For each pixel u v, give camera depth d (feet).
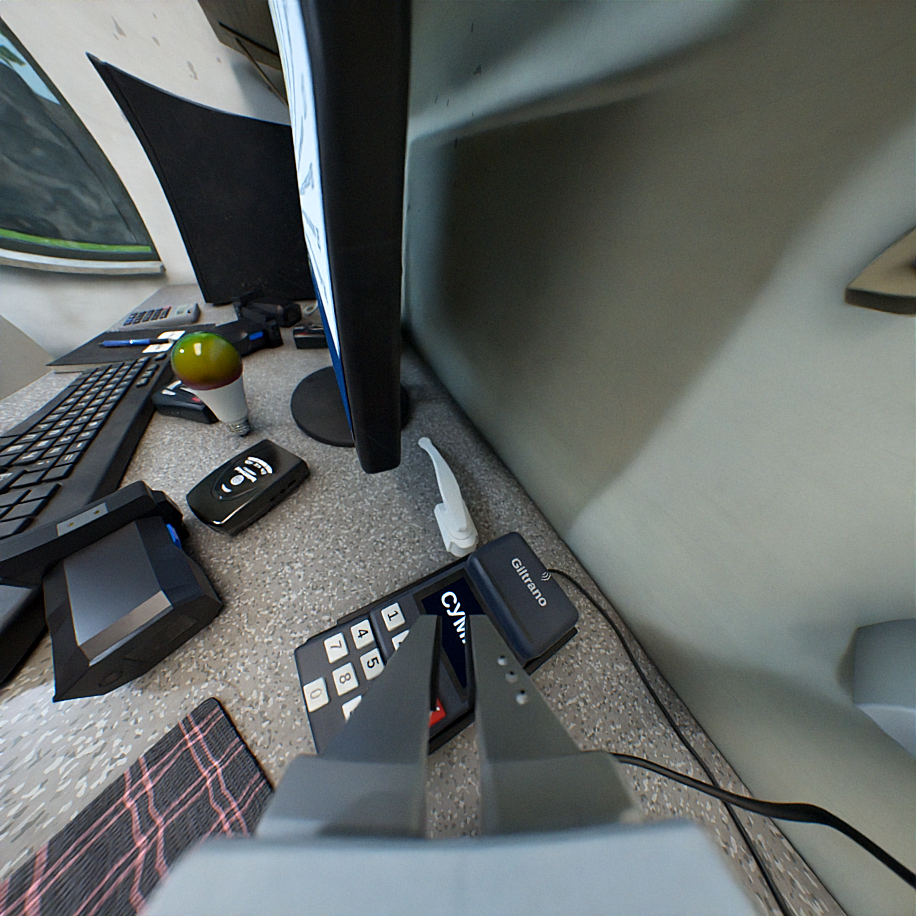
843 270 0.268
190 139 1.218
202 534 0.674
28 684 0.402
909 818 0.319
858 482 0.294
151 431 0.890
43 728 0.374
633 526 0.642
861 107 0.242
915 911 0.344
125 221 15.466
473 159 0.830
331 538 0.747
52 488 0.589
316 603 0.619
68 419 0.774
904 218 0.234
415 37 0.933
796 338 0.321
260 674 0.494
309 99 0.183
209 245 1.581
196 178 1.328
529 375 0.863
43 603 0.452
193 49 1.424
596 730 0.518
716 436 0.446
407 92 0.175
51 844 0.313
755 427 0.391
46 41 1.305
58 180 13.518
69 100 1.387
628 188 0.461
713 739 0.522
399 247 0.259
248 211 1.566
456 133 0.868
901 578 0.276
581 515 0.794
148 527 0.528
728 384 0.413
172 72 1.439
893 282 0.234
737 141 0.312
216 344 0.709
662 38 0.348
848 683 0.328
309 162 0.280
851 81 0.245
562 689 0.572
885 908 0.364
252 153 1.374
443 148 0.965
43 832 0.324
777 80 0.276
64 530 0.433
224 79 1.523
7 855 0.316
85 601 0.396
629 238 0.491
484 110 0.719
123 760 0.363
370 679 0.443
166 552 0.510
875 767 0.327
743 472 0.418
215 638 0.518
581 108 0.481
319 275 0.452
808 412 0.327
